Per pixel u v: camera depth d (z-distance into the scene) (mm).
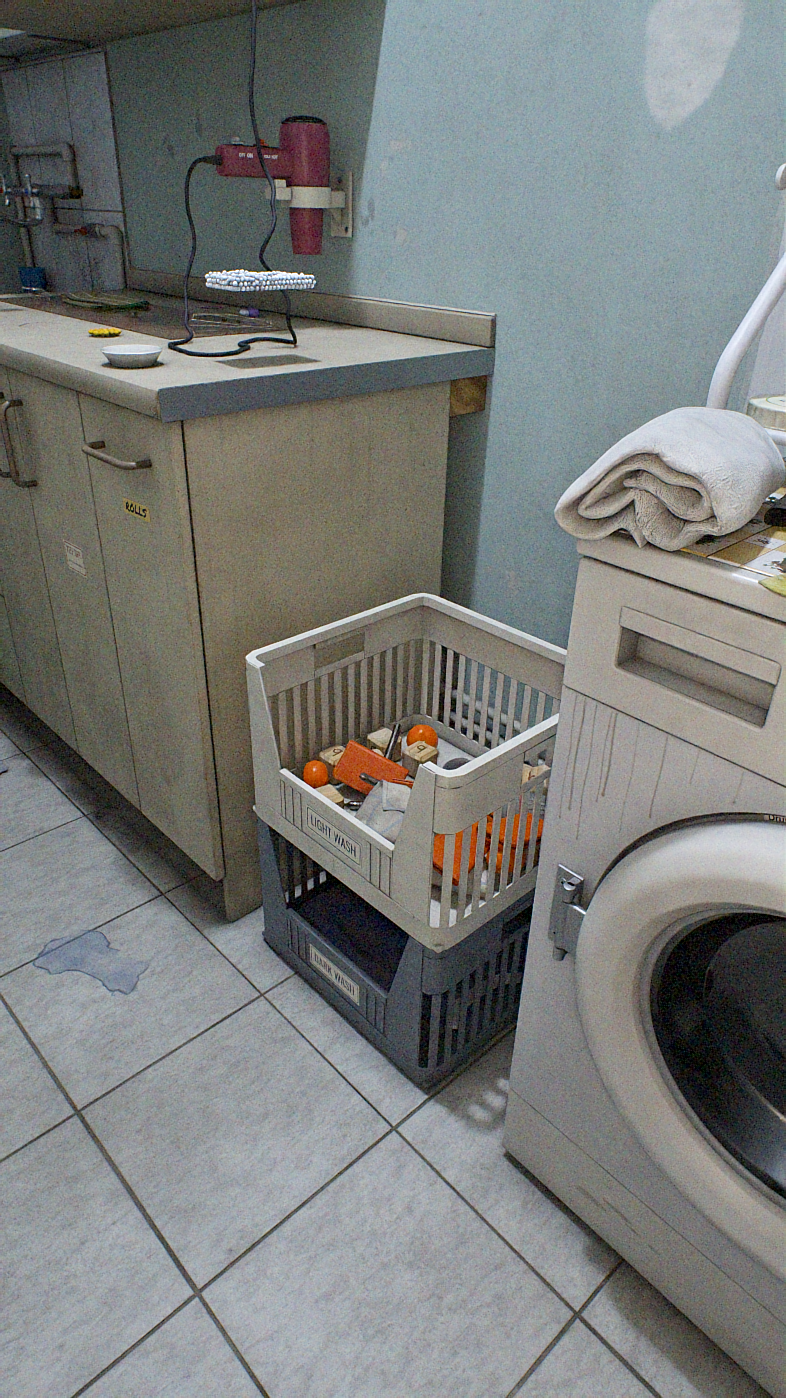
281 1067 1242
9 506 1569
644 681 715
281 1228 1048
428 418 1352
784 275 824
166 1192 1082
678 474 633
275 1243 1032
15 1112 1173
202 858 1435
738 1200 793
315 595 1331
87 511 1323
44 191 2075
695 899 706
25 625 1723
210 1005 1335
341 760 1329
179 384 1046
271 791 1247
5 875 1578
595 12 1095
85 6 1515
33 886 1555
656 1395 911
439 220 1376
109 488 1240
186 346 1313
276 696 1356
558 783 831
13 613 1755
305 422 1196
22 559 1610
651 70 1068
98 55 1892
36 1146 1131
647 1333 959
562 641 1471
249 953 1429
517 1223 1059
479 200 1309
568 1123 998
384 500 1354
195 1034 1288
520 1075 1038
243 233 1740
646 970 808
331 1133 1156
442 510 1454
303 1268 1009
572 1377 921
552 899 892
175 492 1104
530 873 1160
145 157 1901
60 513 1404
